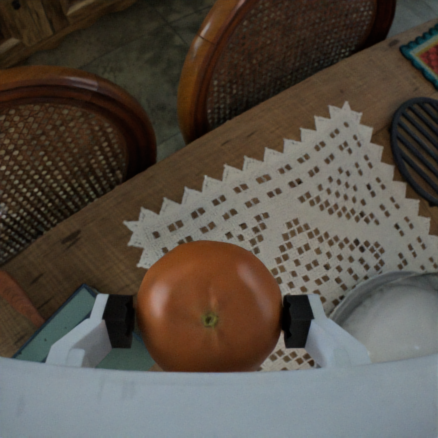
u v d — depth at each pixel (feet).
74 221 1.443
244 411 0.331
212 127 1.903
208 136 1.577
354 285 1.451
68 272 1.390
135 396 0.342
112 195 1.481
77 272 1.393
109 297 0.508
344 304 1.406
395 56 1.796
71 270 1.393
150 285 0.494
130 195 1.486
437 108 1.661
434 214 1.570
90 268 1.401
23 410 0.312
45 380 0.348
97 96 1.259
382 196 1.567
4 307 1.331
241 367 0.463
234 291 0.464
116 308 0.490
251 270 0.491
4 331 1.306
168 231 1.452
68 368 0.368
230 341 0.457
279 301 0.507
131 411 0.327
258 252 1.467
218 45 1.333
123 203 1.476
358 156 1.601
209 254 0.492
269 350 0.487
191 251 0.500
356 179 1.570
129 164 1.772
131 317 0.523
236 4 1.225
